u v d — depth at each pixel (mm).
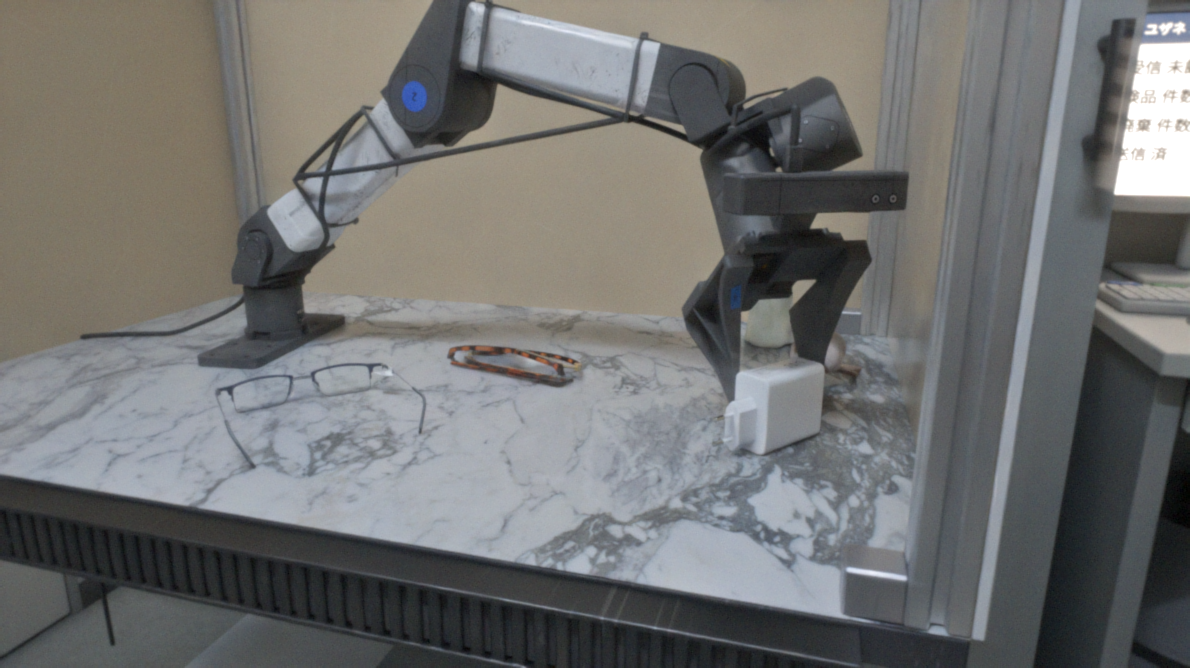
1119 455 975
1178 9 1137
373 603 434
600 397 699
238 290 1135
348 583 440
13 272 815
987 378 336
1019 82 308
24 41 808
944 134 570
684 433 616
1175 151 1180
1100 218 922
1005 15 301
